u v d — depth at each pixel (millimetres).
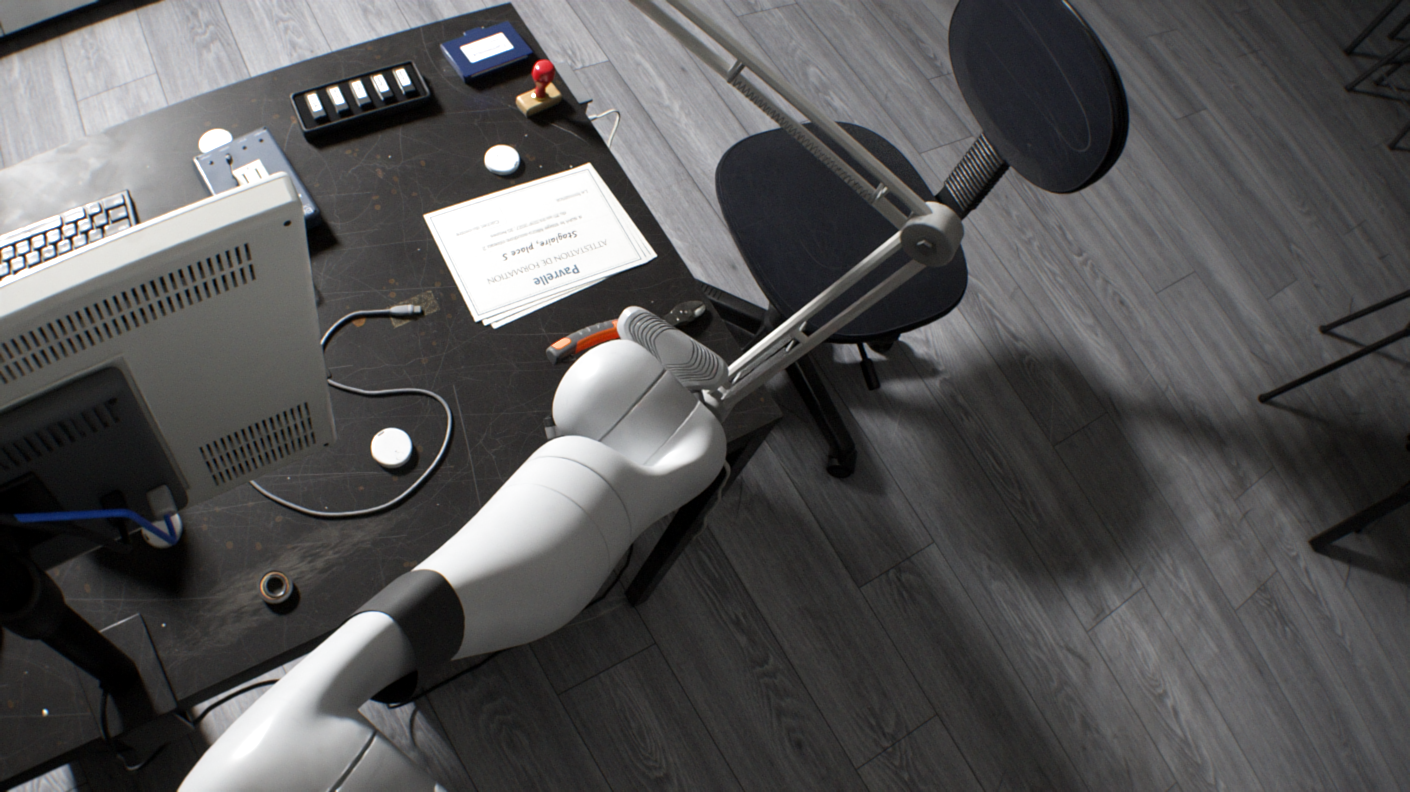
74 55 1973
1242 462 2222
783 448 1950
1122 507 2079
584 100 1427
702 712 1695
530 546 461
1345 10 3462
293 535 934
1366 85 3221
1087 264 2365
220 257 565
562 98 1240
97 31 2014
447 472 998
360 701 384
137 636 847
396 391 1019
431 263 1096
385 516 964
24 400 555
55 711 803
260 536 925
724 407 985
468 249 1112
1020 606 1920
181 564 894
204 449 740
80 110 1916
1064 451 2105
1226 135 2775
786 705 1733
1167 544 2067
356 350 1031
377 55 1207
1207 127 2764
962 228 680
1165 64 2851
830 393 2028
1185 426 2223
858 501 1938
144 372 611
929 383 2096
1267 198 2696
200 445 731
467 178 1155
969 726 1789
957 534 1957
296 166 1111
